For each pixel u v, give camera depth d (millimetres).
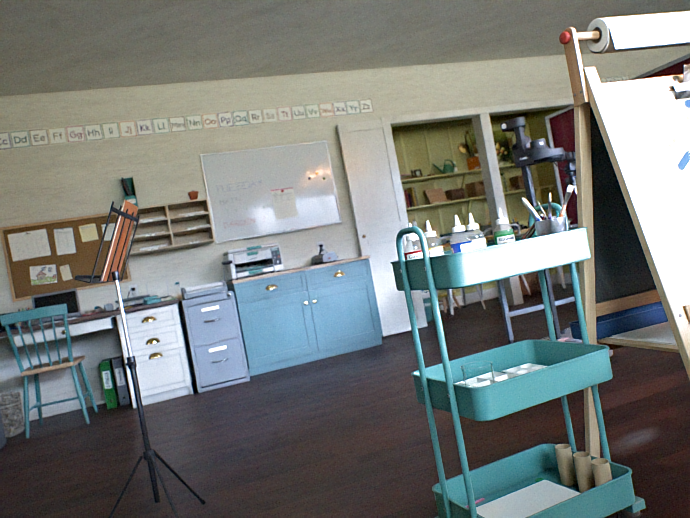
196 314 4527
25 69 4300
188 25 4070
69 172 4863
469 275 1293
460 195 6877
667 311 1417
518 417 2554
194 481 2500
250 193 5329
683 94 1590
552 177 7233
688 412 2247
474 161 6996
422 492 1970
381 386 3606
